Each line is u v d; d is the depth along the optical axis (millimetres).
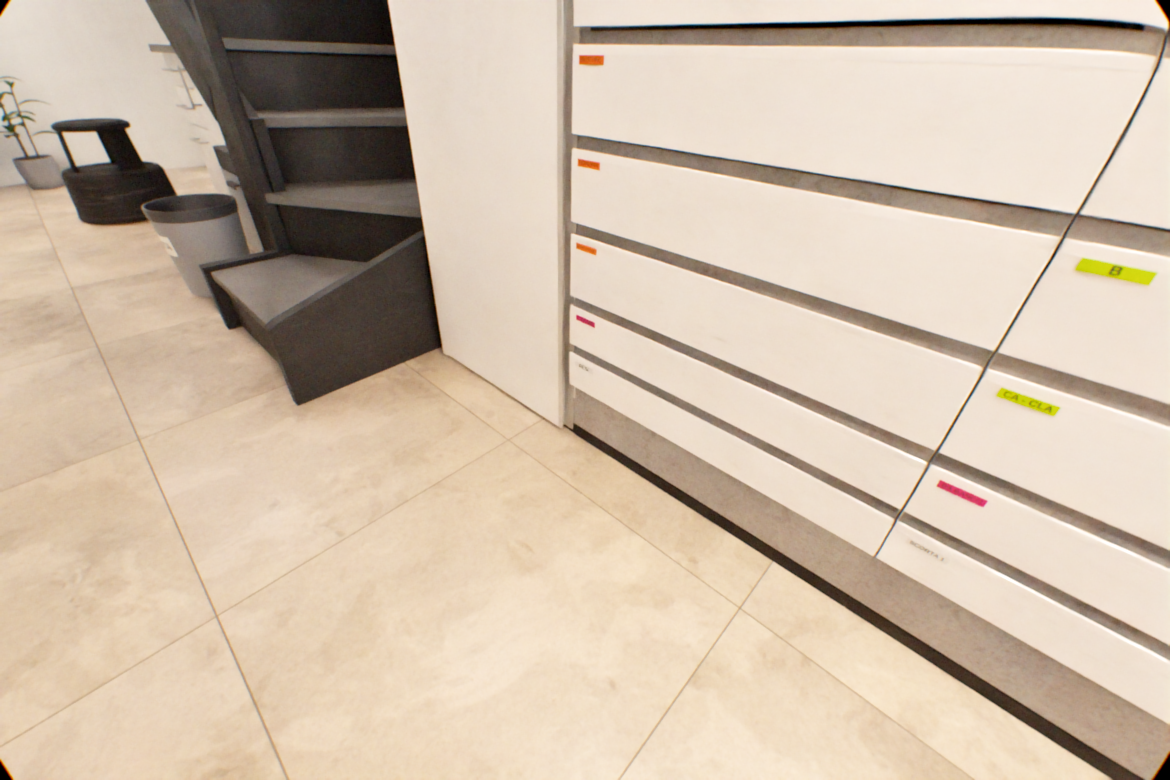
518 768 602
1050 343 469
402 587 803
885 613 745
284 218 1492
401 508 943
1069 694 605
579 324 946
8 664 684
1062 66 395
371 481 1000
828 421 663
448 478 1013
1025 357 486
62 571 811
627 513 949
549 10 710
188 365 1343
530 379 1147
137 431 1108
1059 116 407
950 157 465
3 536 864
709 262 694
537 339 1063
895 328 572
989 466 547
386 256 1220
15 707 639
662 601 795
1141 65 365
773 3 515
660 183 698
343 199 1400
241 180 1637
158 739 618
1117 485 476
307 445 1084
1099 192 408
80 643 715
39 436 1086
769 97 554
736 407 763
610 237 824
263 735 625
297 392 1183
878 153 503
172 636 726
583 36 706
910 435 594
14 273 1842
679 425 866
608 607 784
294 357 1144
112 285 1774
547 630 750
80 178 2246
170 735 622
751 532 876
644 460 1006
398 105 1781
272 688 671
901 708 671
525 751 617
